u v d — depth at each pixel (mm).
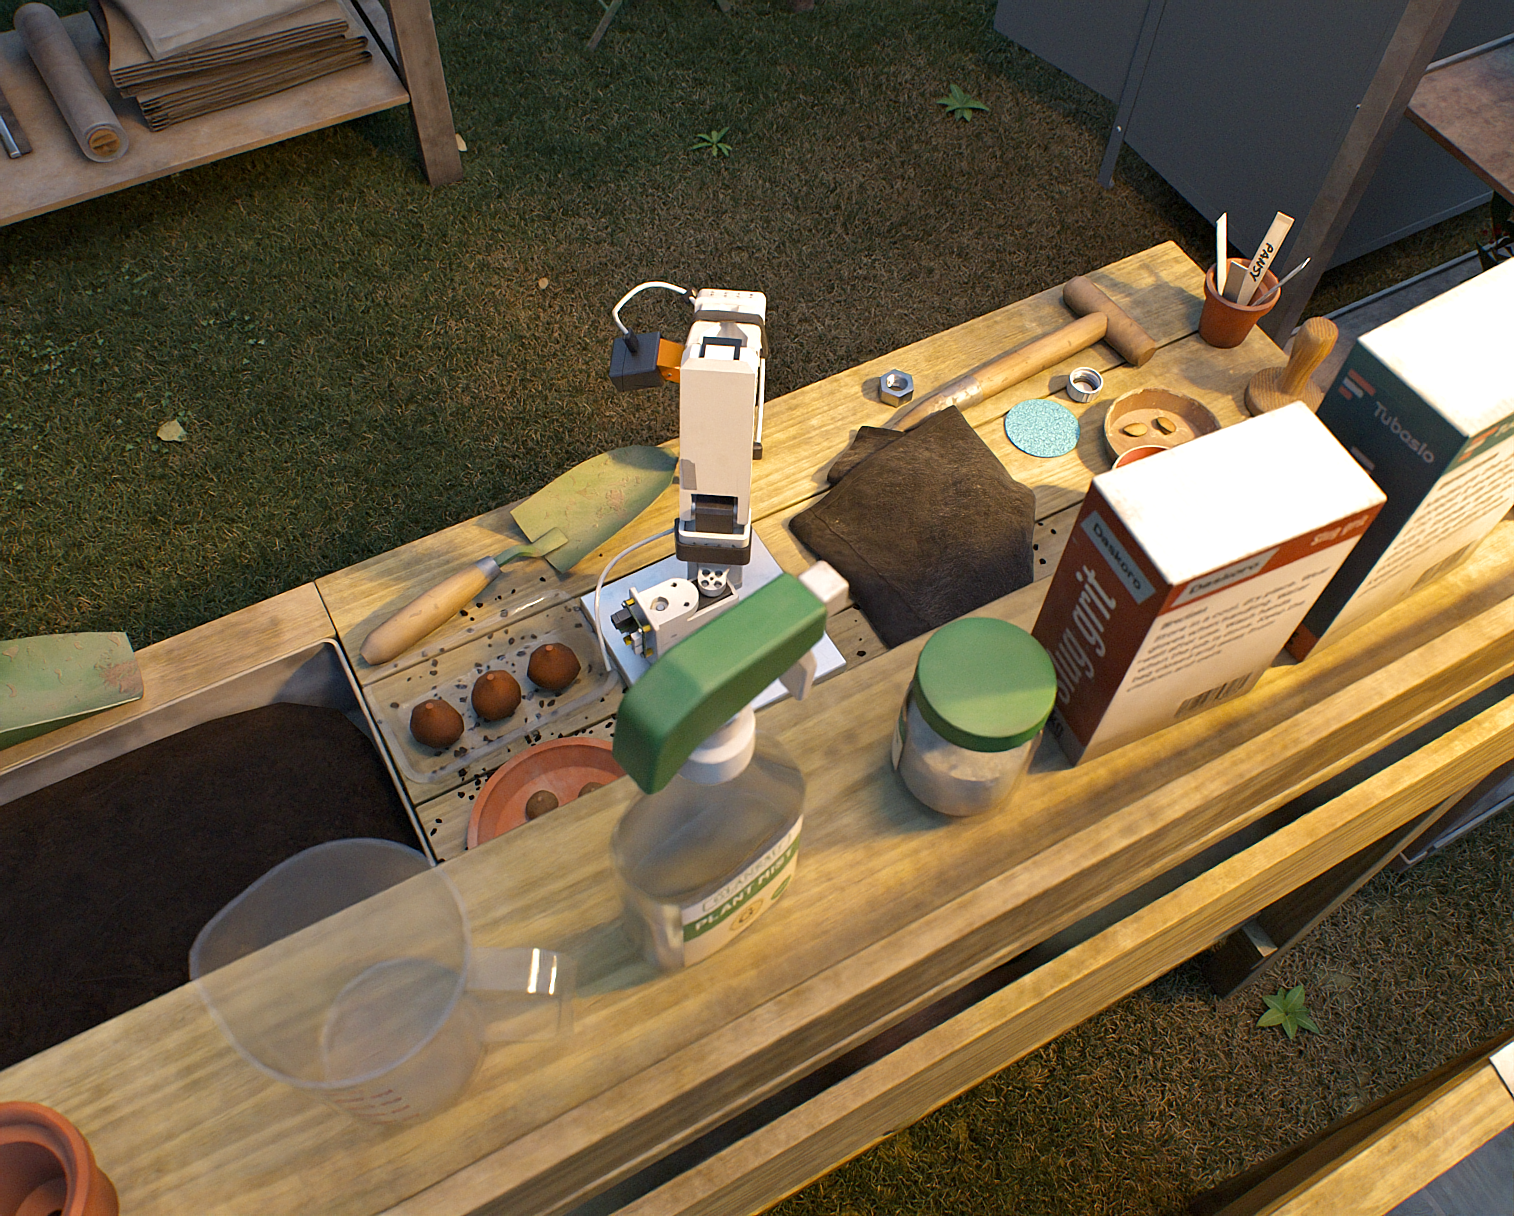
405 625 1062
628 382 1091
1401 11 1926
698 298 1017
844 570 1124
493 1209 505
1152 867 645
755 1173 759
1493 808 1748
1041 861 569
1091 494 561
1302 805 1038
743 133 2732
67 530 2162
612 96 2785
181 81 2333
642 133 2722
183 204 2566
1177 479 557
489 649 1089
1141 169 2735
